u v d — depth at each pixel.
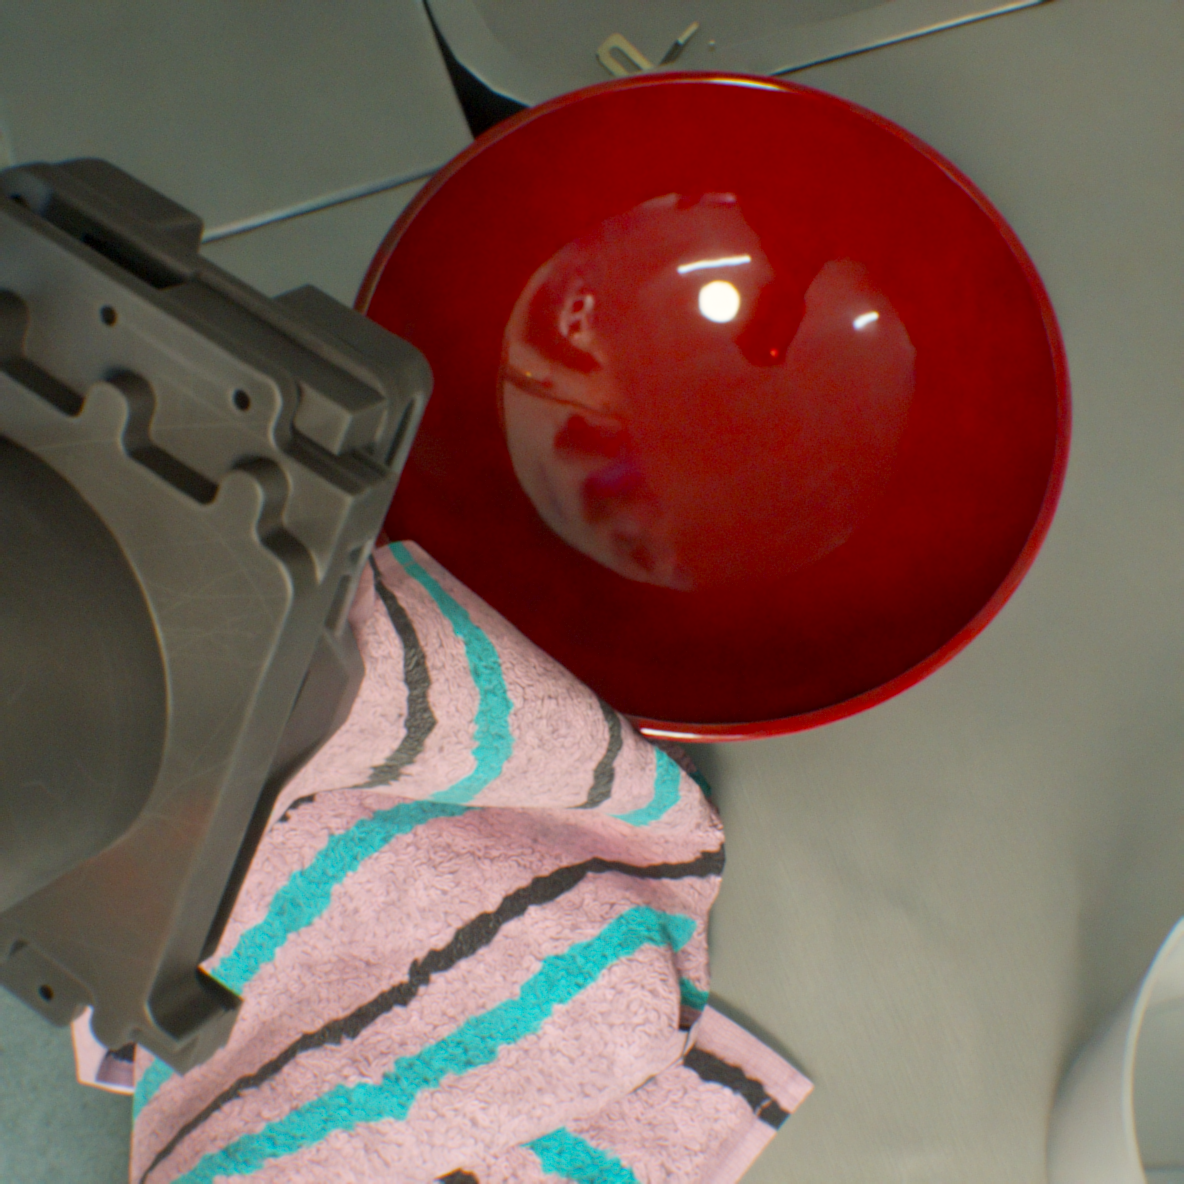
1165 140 0.576
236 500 0.241
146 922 0.266
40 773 0.234
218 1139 0.468
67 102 0.580
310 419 0.247
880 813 0.514
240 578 0.244
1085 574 0.534
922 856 0.511
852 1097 0.492
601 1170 0.479
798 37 0.587
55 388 0.253
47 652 0.236
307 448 0.246
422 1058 0.463
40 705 0.234
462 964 0.468
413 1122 0.457
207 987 0.284
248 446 0.245
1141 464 0.544
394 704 0.379
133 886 0.265
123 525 0.249
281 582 0.241
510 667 0.405
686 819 0.471
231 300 0.257
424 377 0.262
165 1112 0.502
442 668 0.385
